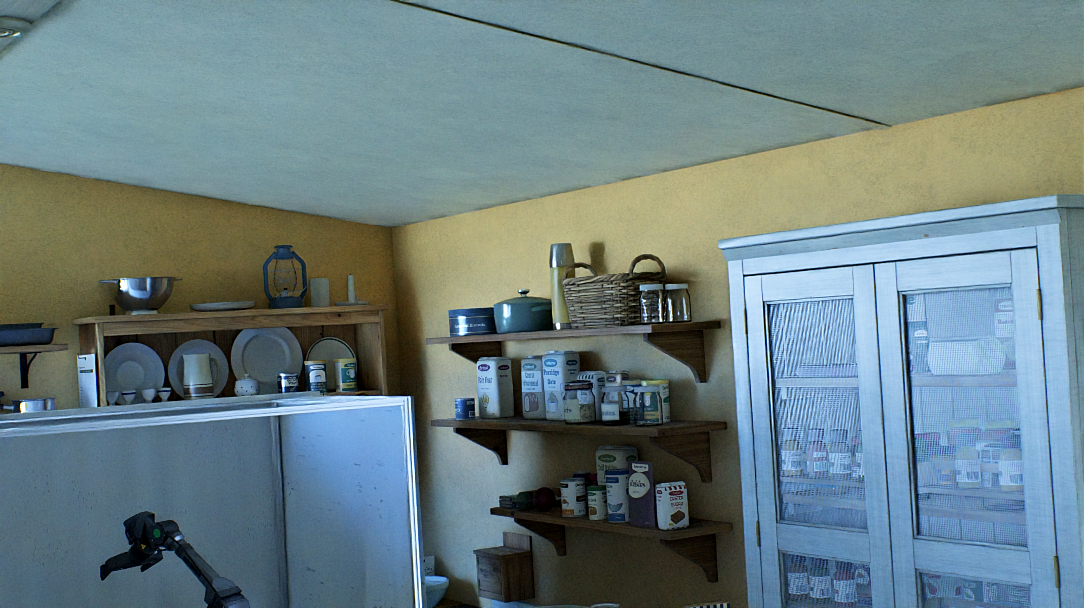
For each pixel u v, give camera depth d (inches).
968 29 108.71
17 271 198.24
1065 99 122.81
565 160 167.05
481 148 164.07
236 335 213.58
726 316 160.97
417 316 222.20
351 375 215.44
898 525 114.74
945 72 120.31
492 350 200.81
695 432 159.19
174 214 210.13
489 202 198.48
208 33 125.74
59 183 201.77
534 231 193.46
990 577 107.26
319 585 176.84
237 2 116.13
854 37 112.80
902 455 114.11
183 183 202.23
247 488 183.50
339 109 150.39
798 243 122.67
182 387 207.34
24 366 197.97
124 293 197.80
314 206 213.20
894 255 114.08
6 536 167.33
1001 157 128.63
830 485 121.65
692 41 117.13
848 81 125.24
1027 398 103.86
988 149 129.80
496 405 194.34
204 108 154.75
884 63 119.10
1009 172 127.96
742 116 140.27
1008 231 104.75
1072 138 122.37
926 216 110.32
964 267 108.25
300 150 173.08
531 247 194.23
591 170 171.58
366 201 205.37
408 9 113.76
